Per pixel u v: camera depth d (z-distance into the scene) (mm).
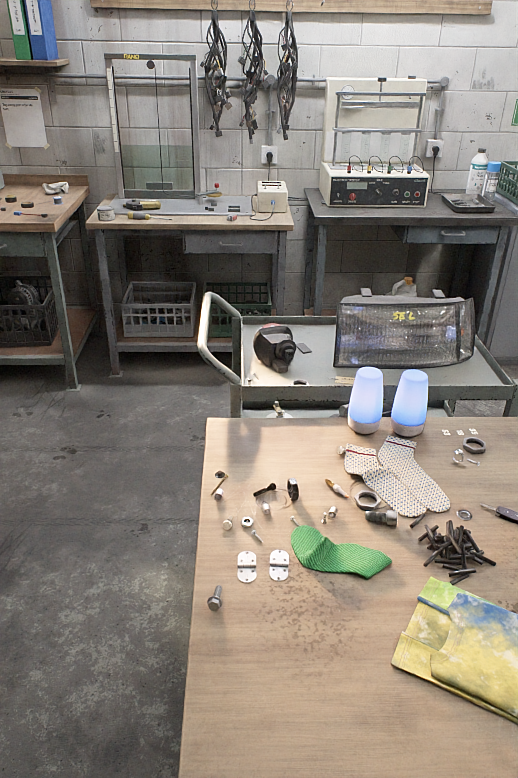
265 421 1593
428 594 1109
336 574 1152
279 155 3367
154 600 2081
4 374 3393
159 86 3180
